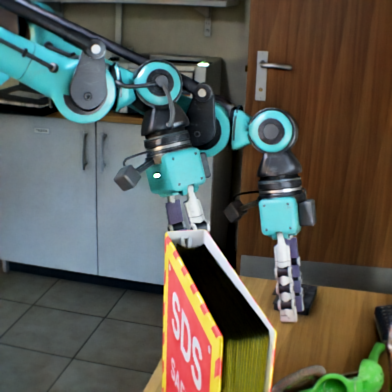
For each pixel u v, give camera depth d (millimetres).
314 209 953
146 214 2786
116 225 2836
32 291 2916
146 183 2743
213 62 2722
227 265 747
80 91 820
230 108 960
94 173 2788
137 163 2726
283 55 2598
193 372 702
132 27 3008
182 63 2896
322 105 2632
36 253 2982
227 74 2968
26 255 2999
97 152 2755
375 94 2580
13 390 2197
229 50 2933
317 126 2662
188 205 884
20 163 2862
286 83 2631
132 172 858
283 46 2587
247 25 2879
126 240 2846
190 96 2612
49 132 2780
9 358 2388
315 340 1181
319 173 2720
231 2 2666
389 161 2652
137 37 3017
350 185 2712
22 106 2807
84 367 2363
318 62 2582
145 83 859
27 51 806
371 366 994
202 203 2709
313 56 2578
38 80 825
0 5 747
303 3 2521
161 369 1080
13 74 820
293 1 2525
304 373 955
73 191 2838
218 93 2901
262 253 2873
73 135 2759
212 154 957
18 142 2833
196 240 840
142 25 2994
